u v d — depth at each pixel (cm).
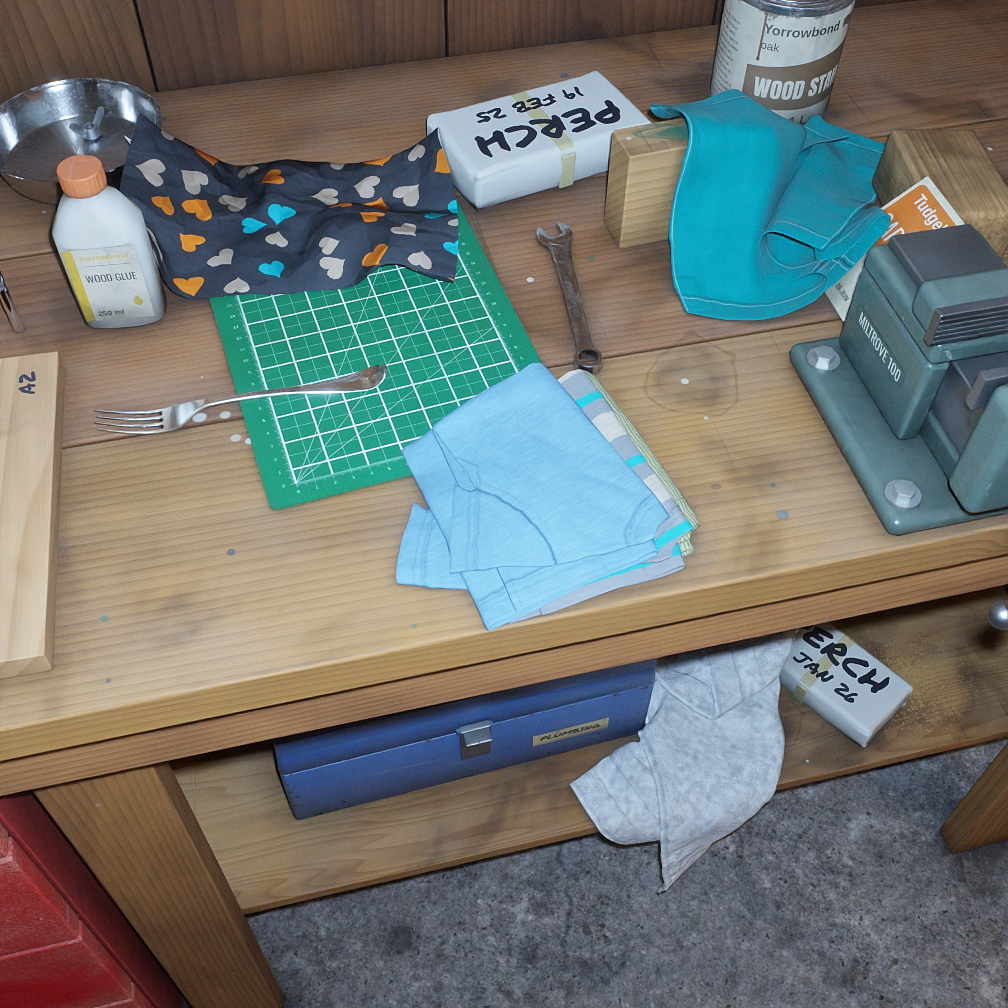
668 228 93.5
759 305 89.4
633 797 129.2
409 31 109.2
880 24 116.0
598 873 156.2
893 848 158.9
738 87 101.6
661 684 135.7
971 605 148.1
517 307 89.3
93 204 78.9
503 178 94.2
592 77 102.0
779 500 77.7
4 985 102.7
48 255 92.4
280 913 152.4
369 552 74.6
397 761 124.2
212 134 102.9
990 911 153.7
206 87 107.6
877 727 133.4
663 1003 145.9
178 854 99.7
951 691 140.2
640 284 91.1
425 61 110.8
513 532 72.3
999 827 153.8
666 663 139.7
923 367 73.4
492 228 95.2
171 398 82.8
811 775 133.2
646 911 153.1
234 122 104.1
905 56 112.4
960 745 136.9
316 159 100.8
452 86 108.2
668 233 93.9
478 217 96.1
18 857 86.1
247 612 71.6
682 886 155.3
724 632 83.9
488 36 111.5
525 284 90.9
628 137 88.2
